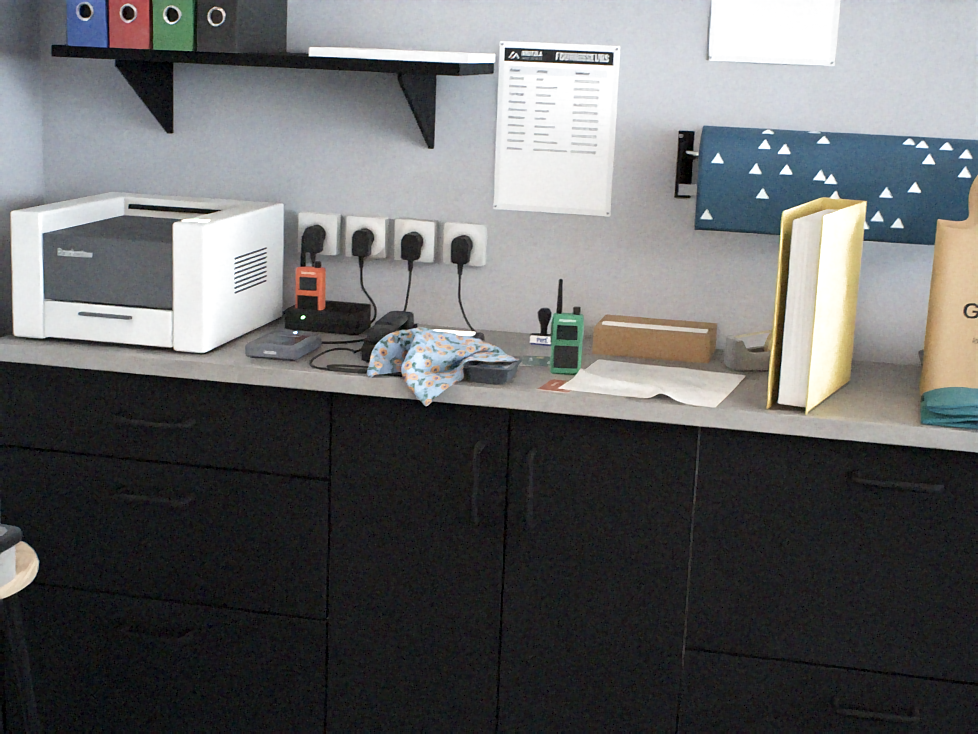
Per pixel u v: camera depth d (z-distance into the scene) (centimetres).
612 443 252.7
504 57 291.6
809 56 279.2
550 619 261.3
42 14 311.2
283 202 307.7
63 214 277.9
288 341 270.9
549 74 290.3
